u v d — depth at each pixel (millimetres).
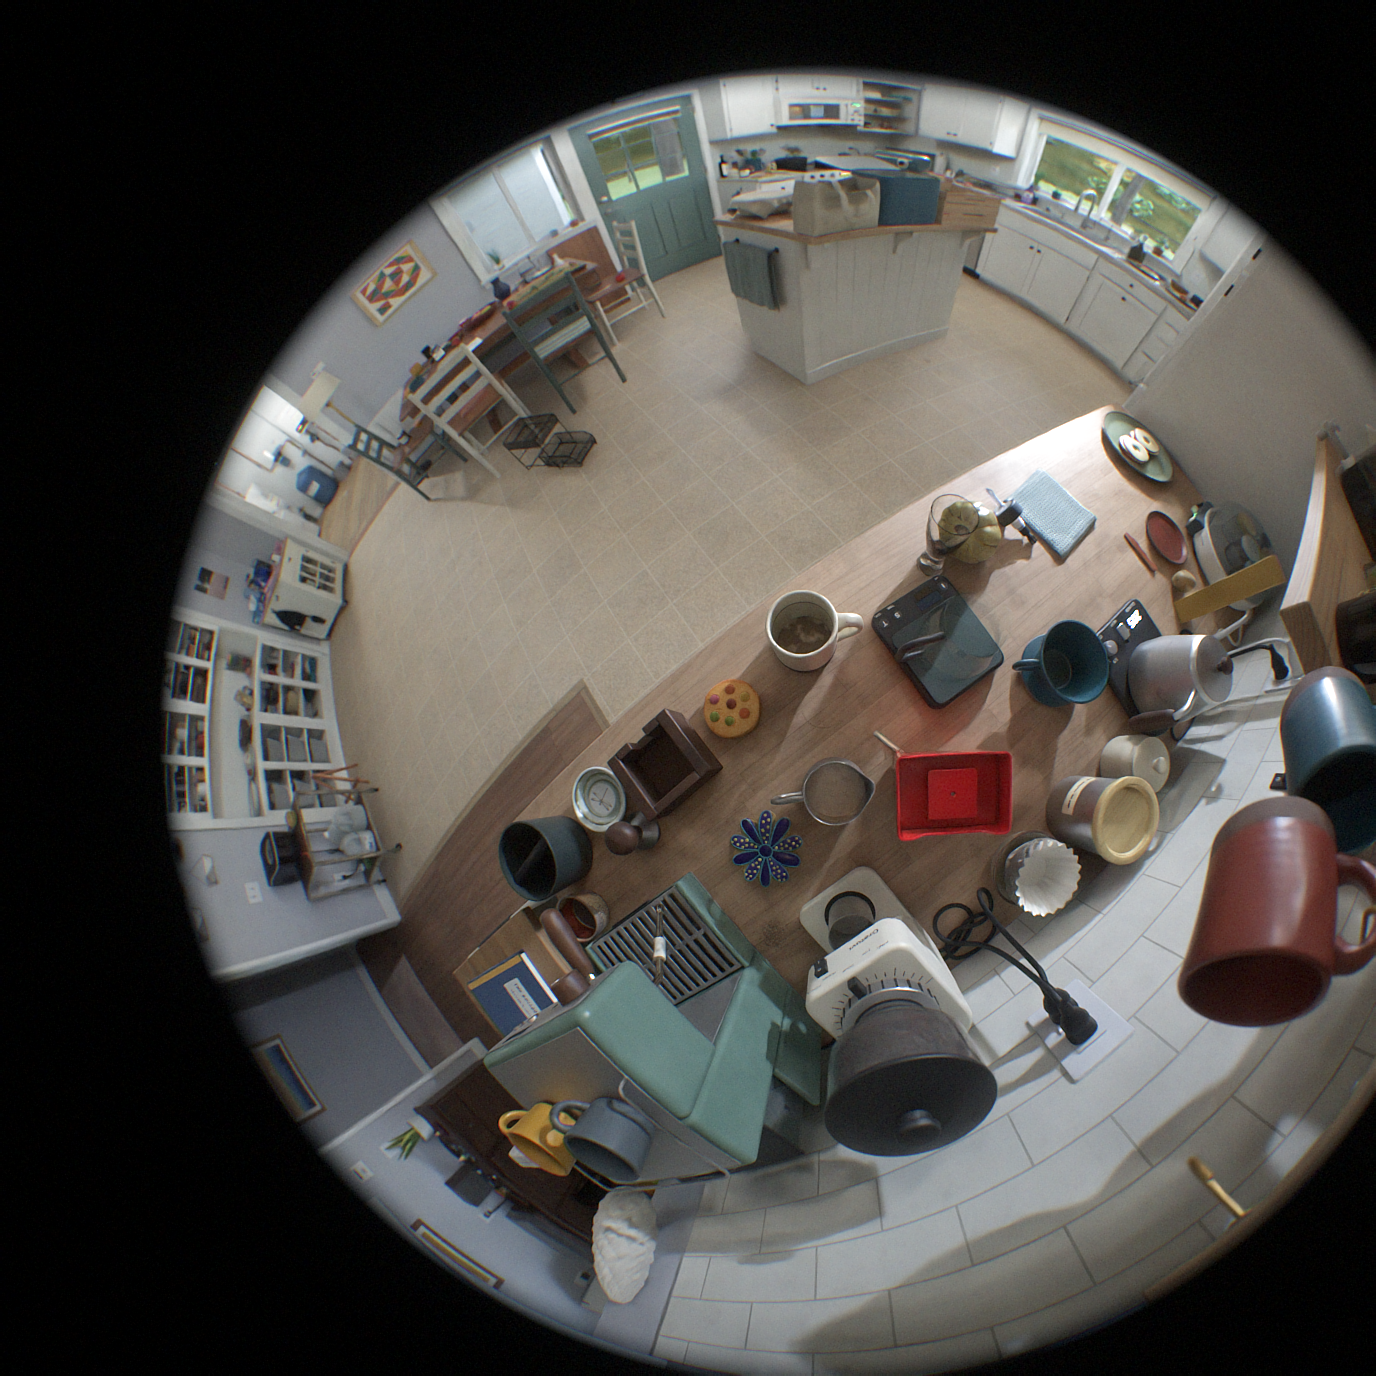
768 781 544
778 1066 332
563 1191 717
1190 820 386
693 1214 229
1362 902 85
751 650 557
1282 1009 67
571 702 1474
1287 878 82
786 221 685
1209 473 530
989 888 532
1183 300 686
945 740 547
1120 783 403
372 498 1632
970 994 443
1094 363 1622
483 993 434
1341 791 108
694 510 1527
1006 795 410
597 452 1564
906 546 566
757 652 556
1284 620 155
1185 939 260
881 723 549
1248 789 321
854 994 309
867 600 561
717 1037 313
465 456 1604
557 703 1472
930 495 573
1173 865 356
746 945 499
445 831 1437
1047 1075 247
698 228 1337
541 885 479
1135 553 567
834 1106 190
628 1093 194
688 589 1501
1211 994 110
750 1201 237
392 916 1334
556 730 1467
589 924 517
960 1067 191
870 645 556
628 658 1484
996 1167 178
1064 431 586
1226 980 111
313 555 1119
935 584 541
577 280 924
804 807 542
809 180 911
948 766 445
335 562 1412
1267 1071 77
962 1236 117
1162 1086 148
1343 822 96
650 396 1589
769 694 552
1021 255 1194
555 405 1608
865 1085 191
